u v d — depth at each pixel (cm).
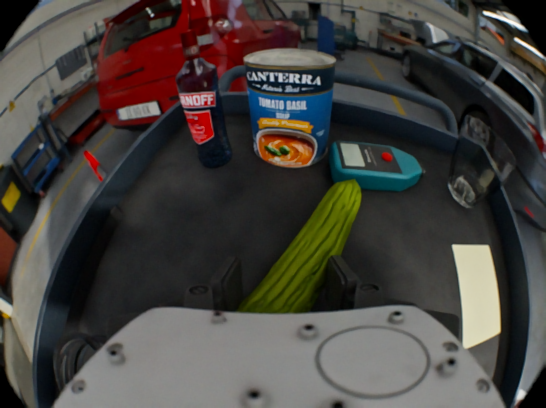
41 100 119.4
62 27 77.7
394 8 330.5
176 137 28.8
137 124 143.6
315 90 16.2
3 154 78.5
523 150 57.4
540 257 69.9
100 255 17.1
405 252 16.4
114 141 203.3
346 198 15.9
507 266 12.9
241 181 22.3
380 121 26.2
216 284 9.6
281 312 11.1
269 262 16.9
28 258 105.4
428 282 14.4
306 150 21.4
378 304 7.1
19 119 92.5
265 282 12.7
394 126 25.9
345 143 21.7
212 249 17.8
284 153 21.6
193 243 18.2
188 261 17.1
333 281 11.3
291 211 19.7
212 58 103.1
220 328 5.1
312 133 19.9
